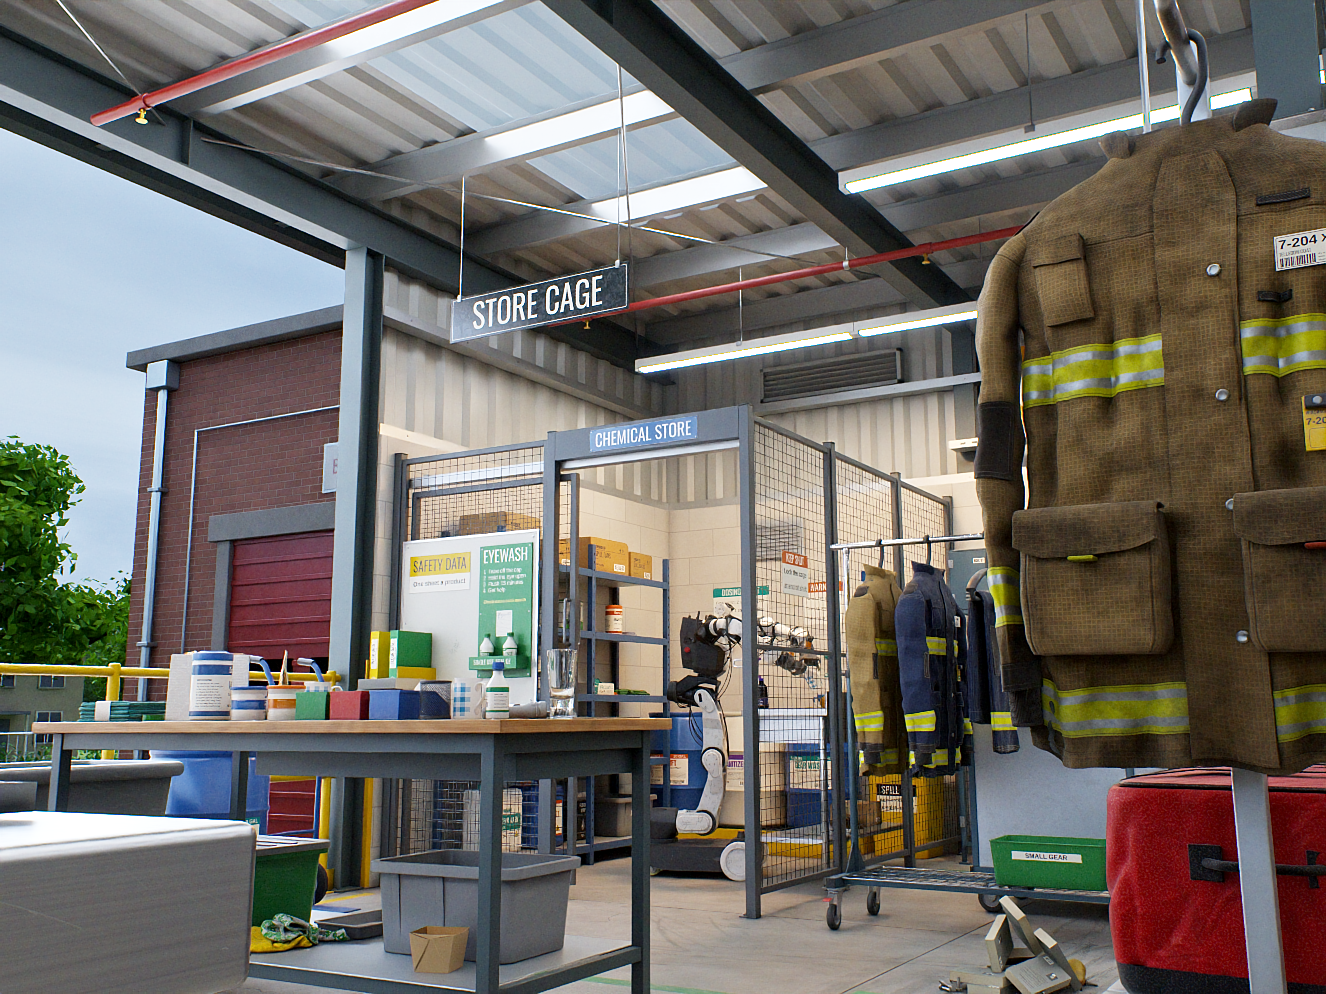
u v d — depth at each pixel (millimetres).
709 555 9285
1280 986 1648
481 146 6616
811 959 4554
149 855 291
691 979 4215
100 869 280
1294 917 1731
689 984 4137
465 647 6496
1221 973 1771
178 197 6856
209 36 5665
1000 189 7226
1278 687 1563
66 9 4991
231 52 5798
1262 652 1570
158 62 5934
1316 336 1594
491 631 6415
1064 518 1643
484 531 6654
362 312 6892
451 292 7720
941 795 7979
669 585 8534
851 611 5315
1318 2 4650
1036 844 4928
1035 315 1808
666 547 9434
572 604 6274
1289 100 3439
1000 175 7185
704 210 7595
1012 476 1782
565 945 3504
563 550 7644
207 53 5863
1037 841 5210
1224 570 1608
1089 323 1738
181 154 6024
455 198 7411
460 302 6529
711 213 7641
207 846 305
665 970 4365
